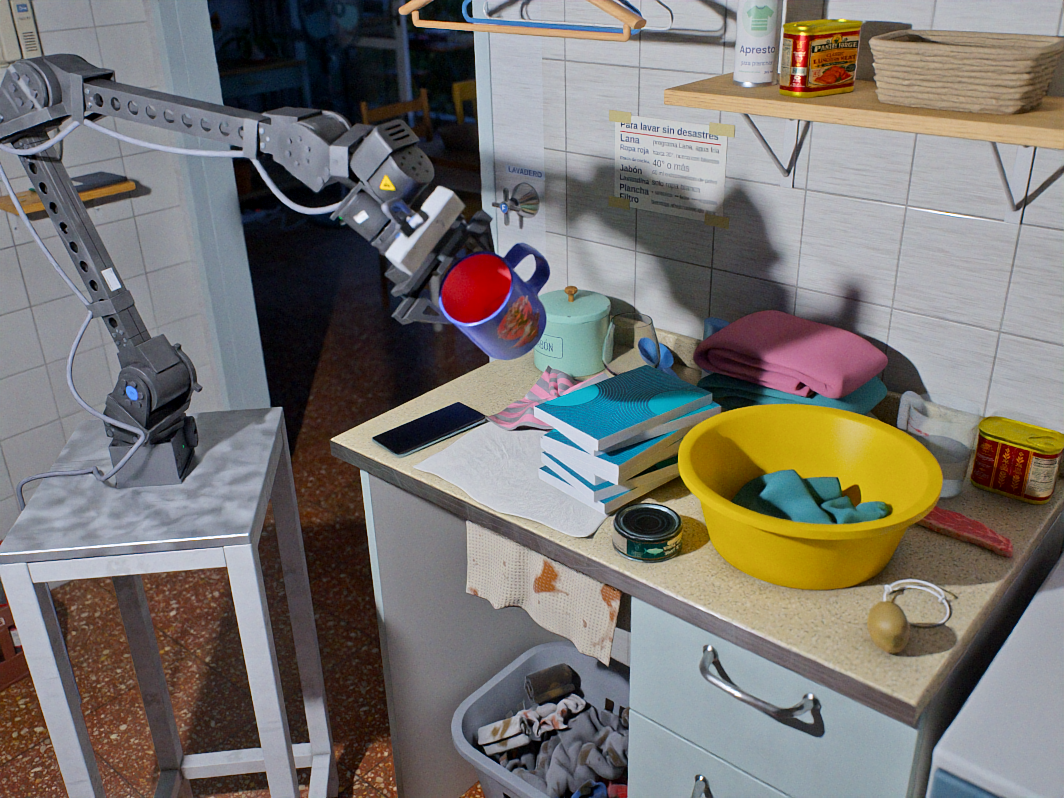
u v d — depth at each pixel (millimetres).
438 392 1633
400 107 4278
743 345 1402
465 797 2002
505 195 1793
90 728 2197
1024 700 1023
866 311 1484
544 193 1809
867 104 1208
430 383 3743
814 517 1221
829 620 1096
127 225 2541
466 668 1900
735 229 1579
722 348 1423
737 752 1211
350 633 2462
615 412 1304
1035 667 1066
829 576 1126
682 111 1567
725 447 1296
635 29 1337
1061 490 1323
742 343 1405
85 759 1449
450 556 1771
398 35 5411
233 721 2205
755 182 1528
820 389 1341
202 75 2503
